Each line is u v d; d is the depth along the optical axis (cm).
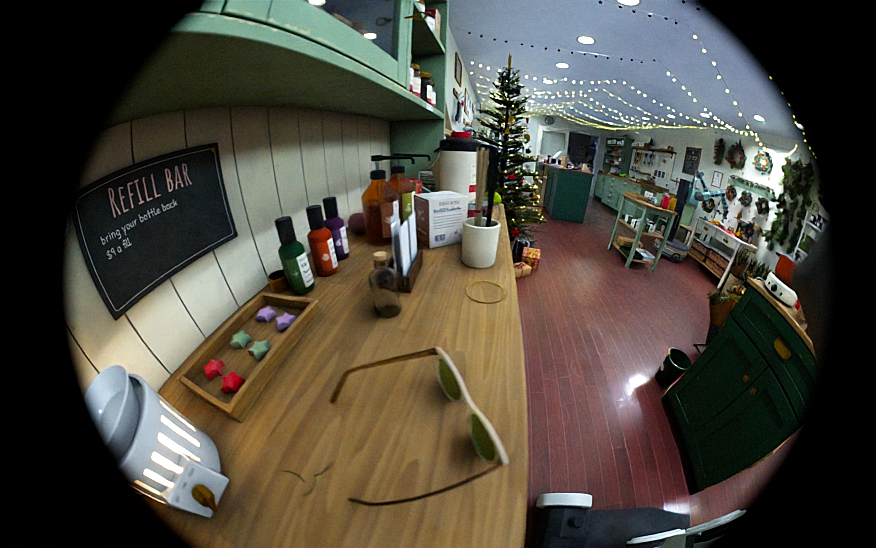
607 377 115.2
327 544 9.1
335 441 18.0
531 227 335.9
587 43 129.2
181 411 15.2
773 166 102.5
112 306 10.2
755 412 33.4
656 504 47.2
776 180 101.5
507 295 40.3
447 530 11.7
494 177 40.2
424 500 14.0
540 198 480.0
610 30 93.9
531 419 97.5
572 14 88.8
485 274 46.2
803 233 71.3
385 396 23.3
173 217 18.7
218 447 13.7
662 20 50.5
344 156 59.5
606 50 130.9
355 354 28.1
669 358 99.1
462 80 250.6
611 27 88.9
